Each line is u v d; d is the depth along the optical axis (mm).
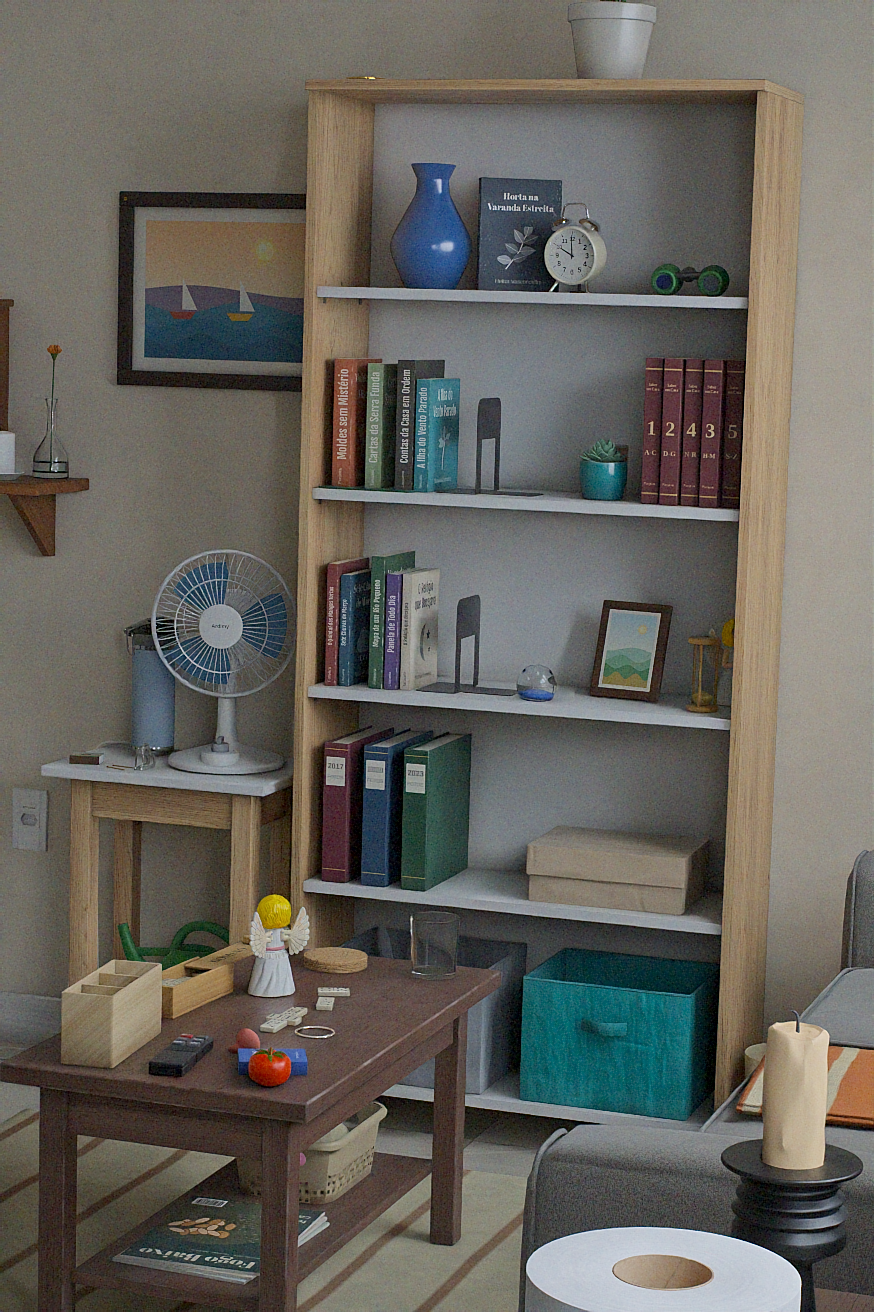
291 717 5139
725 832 4858
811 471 4757
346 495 4754
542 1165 2892
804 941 4853
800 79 4690
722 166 4730
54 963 5366
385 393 4771
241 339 5079
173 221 5099
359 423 4814
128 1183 4554
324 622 4874
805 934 4851
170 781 4877
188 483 5158
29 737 5330
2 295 5246
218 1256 3802
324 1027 3913
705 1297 1209
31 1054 3743
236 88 5039
